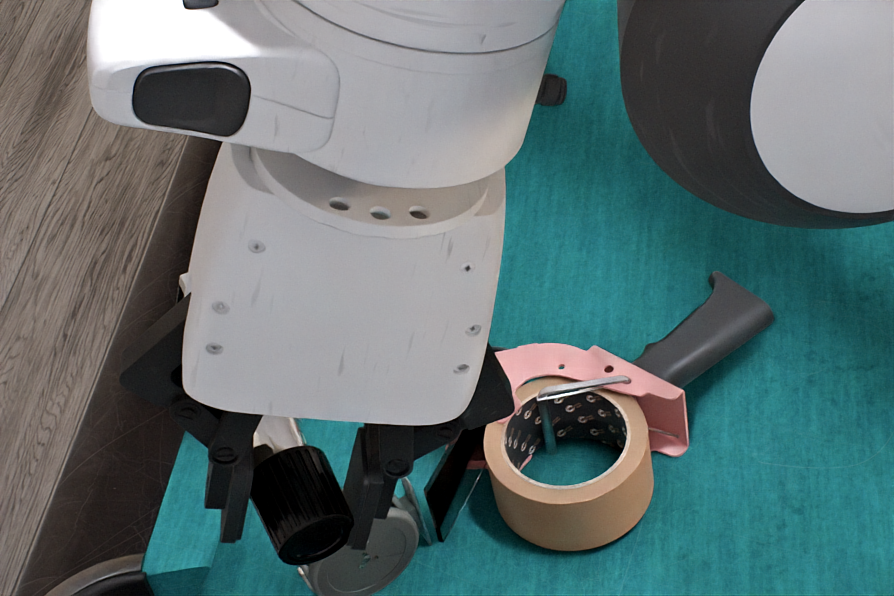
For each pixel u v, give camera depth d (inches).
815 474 38.27
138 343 21.08
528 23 16.74
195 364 20.24
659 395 37.52
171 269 44.53
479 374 21.07
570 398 38.66
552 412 39.01
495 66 16.80
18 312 90.33
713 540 37.36
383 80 16.59
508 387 22.14
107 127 101.37
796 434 39.19
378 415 21.15
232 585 38.50
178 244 45.24
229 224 18.87
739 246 44.05
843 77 12.83
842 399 39.76
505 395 21.97
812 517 37.43
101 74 16.77
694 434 39.65
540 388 38.54
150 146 99.36
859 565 36.35
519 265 44.82
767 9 12.74
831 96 12.93
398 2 16.09
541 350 39.09
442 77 16.61
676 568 36.97
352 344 20.04
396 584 37.80
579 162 47.54
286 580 38.36
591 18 52.51
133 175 97.57
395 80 16.58
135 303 44.09
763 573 36.55
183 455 39.55
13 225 95.83
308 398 20.74
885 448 38.52
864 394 39.77
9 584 76.84
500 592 37.21
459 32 16.31
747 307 39.95
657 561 37.18
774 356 41.06
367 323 19.81
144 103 16.98
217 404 20.75
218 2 17.46
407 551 37.32
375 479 22.36
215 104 17.09
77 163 99.19
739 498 38.09
